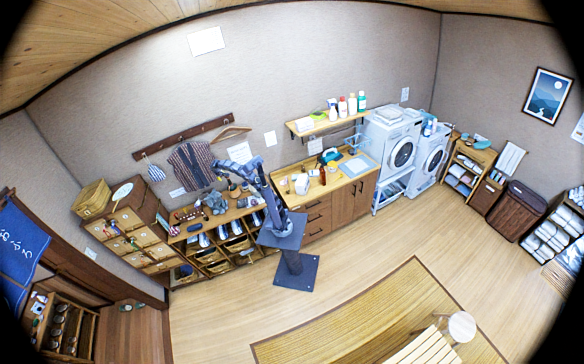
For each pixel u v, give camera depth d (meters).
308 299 1.727
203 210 1.721
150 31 0.919
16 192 0.575
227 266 2.018
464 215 2.002
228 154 1.711
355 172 1.842
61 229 0.872
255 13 1.129
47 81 0.654
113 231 1.182
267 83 1.487
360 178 1.872
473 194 2.097
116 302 1.769
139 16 0.603
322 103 1.789
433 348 0.844
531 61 0.939
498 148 1.659
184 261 1.679
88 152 1.130
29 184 0.688
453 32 1.605
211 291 1.911
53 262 1.111
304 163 2.095
